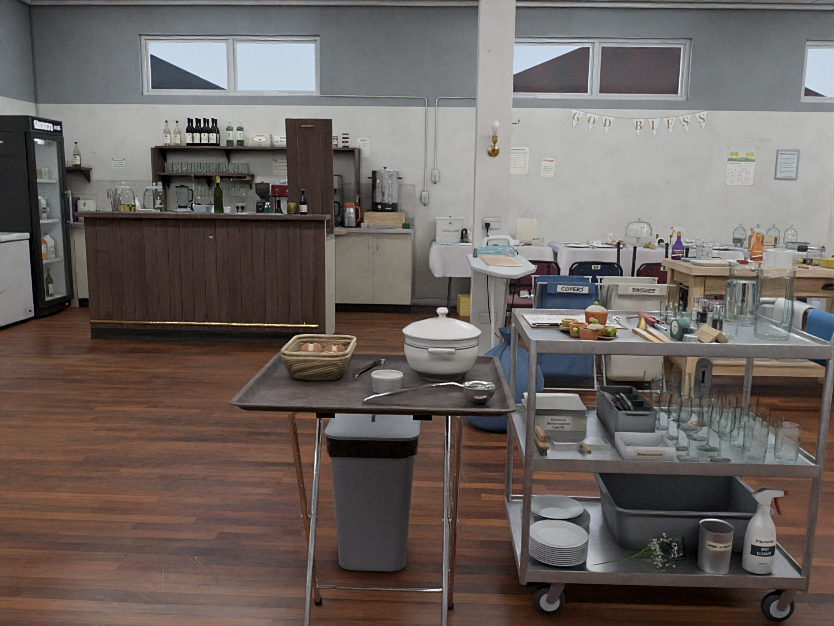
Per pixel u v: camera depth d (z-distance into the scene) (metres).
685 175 7.829
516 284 5.457
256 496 3.066
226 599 2.295
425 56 7.720
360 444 2.361
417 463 3.464
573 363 4.751
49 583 2.368
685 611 2.264
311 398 1.813
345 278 7.552
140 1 7.679
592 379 5.059
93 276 6.058
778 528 2.835
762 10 7.515
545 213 7.954
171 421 4.025
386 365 2.163
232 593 2.330
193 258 6.000
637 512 2.282
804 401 4.589
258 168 7.986
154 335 6.128
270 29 7.732
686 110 7.714
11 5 7.447
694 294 4.490
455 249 7.304
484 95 4.908
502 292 5.132
